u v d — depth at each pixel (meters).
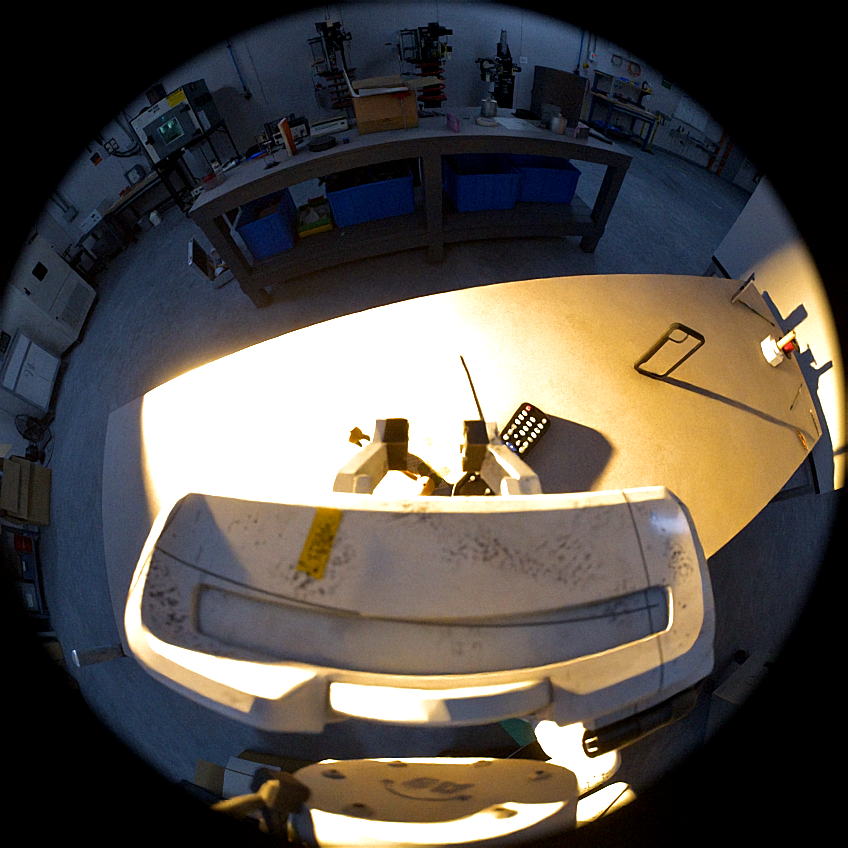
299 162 0.968
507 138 0.975
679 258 1.779
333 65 1.696
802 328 0.470
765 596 0.850
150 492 0.521
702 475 0.442
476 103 2.731
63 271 1.594
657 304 0.580
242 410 0.562
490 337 0.570
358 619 0.068
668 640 0.051
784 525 0.975
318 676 0.053
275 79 1.795
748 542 1.027
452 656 0.060
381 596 0.070
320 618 0.067
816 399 0.461
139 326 1.972
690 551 0.070
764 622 0.775
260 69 1.553
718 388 0.496
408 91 0.815
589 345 0.551
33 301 1.202
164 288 2.097
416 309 0.604
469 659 0.060
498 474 0.120
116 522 0.501
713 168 2.852
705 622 0.050
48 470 1.557
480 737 0.920
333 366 0.575
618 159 0.999
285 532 0.082
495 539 0.082
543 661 0.057
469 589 0.072
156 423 0.576
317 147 0.970
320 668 0.055
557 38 1.339
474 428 0.128
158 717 0.888
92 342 2.085
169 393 0.600
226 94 1.710
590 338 0.556
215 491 0.092
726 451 0.448
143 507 0.510
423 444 0.511
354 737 0.953
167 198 2.735
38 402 1.570
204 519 0.083
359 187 1.329
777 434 0.433
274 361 0.592
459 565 0.077
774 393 0.470
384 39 1.563
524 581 0.072
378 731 0.967
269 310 1.782
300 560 0.076
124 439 0.574
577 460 0.482
